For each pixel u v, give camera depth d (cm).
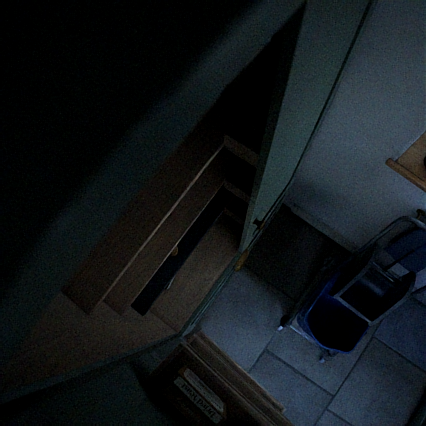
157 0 17.8
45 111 16.0
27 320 16.5
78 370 44.4
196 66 16.5
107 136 15.4
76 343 51.7
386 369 192.1
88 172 15.0
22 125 15.9
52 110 16.0
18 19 18.1
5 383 28.4
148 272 98.8
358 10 56.0
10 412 36.4
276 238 218.3
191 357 59.5
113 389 45.9
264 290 209.8
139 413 46.2
